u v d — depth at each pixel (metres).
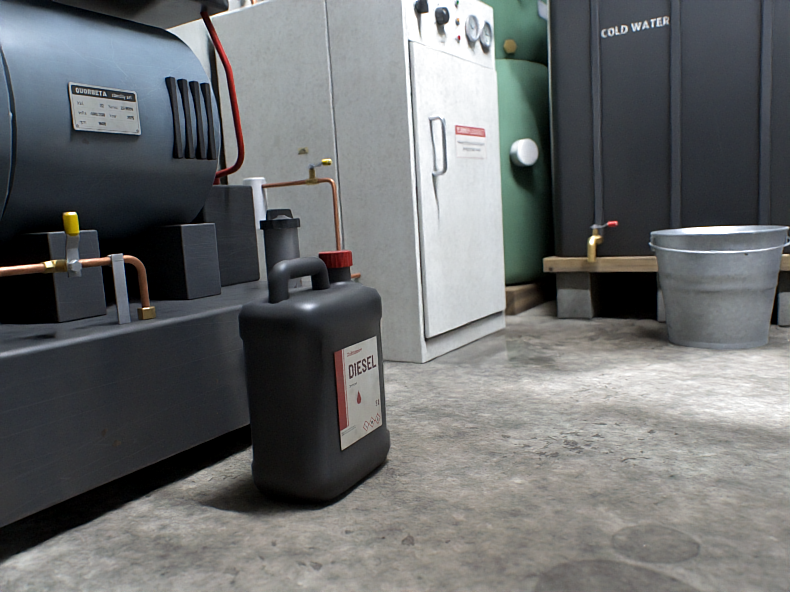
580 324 1.817
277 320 0.745
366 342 0.832
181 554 0.680
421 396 1.203
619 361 1.376
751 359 1.329
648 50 1.702
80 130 0.866
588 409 1.071
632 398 1.116
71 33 0.884
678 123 1.677
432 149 1.455
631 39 1.720
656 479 0.791
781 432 0.921
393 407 1.145
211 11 1.098
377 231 1.476
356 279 1.527
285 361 0.751
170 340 0.842
